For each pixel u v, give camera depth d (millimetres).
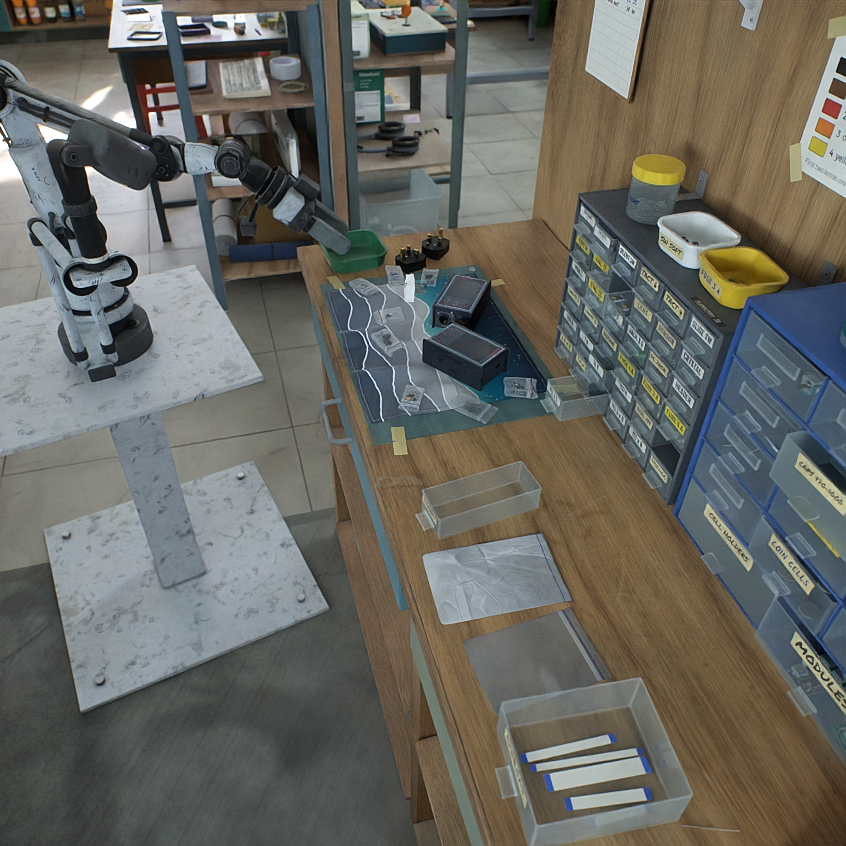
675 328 869
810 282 859
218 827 1403
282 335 2613
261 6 2157
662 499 954
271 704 1587
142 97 3737
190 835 1391
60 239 1220
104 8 5359
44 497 2023
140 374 1334
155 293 1538
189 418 2276
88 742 1520
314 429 2246
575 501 949
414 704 1123
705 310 811
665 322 879
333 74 2303
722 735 721
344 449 1620
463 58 2379
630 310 956
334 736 1537
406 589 846
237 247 2689
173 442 2194
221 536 1913
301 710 1578
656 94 1087
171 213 3306
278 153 2730
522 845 645
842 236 804
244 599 1770
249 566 1843
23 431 1217
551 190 1480
